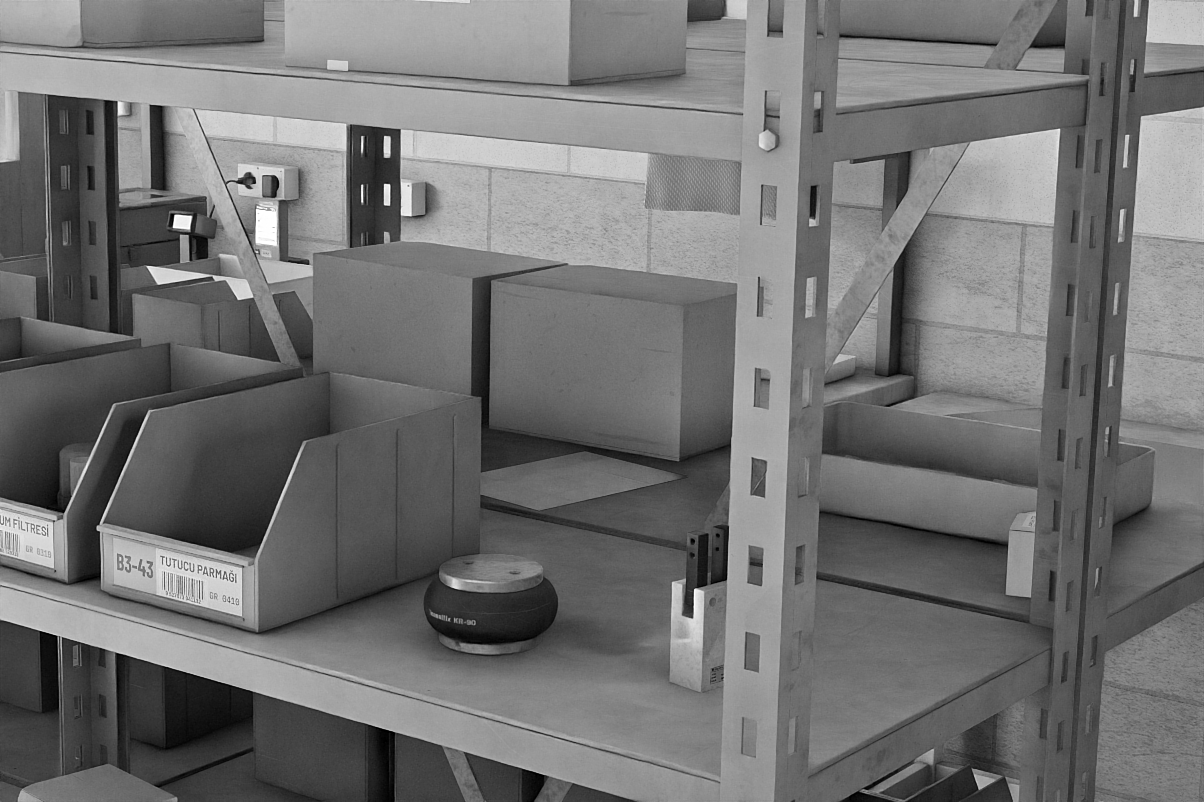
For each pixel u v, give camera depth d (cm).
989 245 427.2
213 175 208.4
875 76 153.5
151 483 171.5
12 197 553.9
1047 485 165.3
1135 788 427.1
